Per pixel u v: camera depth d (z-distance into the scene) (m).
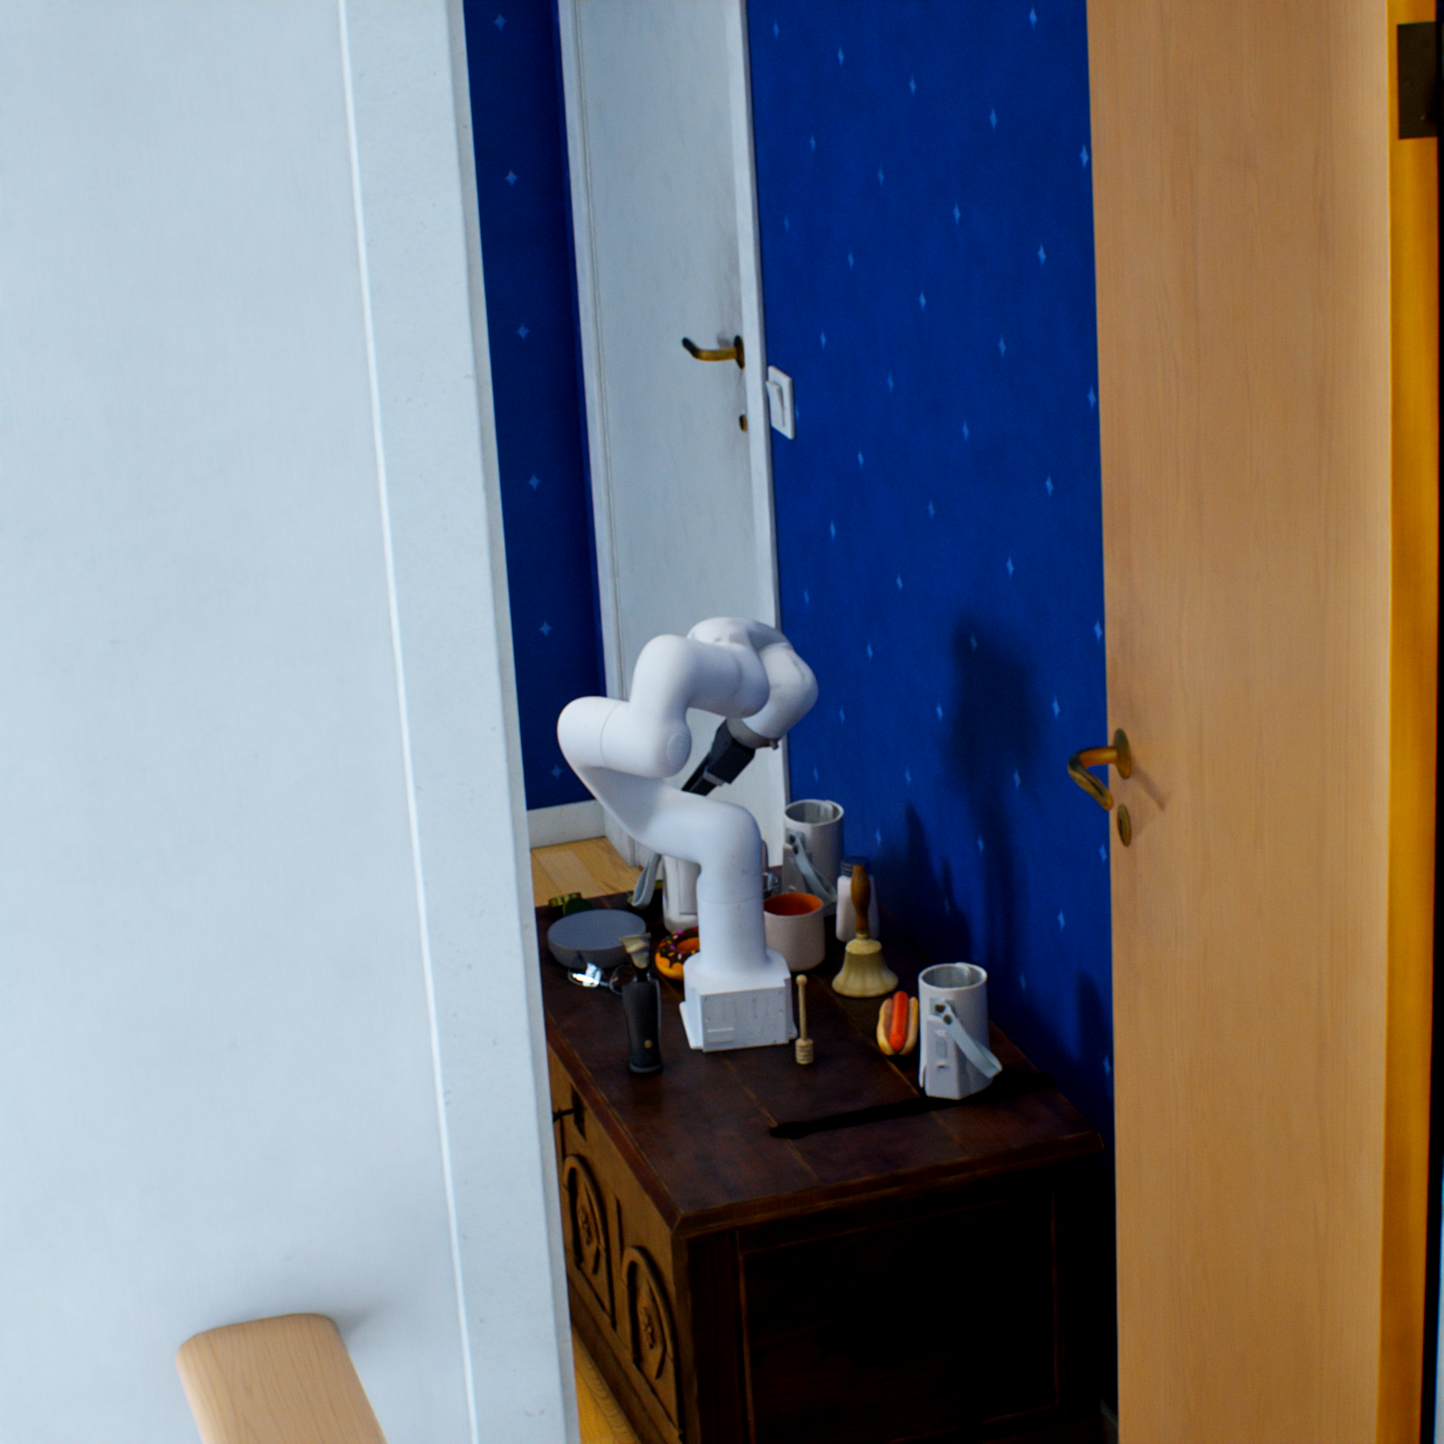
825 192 4.621
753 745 4.338
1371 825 2.795
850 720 4.872
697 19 5.065
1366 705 2.774
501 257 5.974
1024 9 3.851
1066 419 3.927
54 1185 2.362
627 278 5.663
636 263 5.596
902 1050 4.207
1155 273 3.182
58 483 2.217
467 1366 2.488
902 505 4.518
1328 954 2.935
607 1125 4.121
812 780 5.092
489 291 5.986
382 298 2.231
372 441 2.272
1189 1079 3.383
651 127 5.389
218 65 2.167
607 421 5.932
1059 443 3.959
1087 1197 4.040
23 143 2.145
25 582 2.230
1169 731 3.315
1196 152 3.021
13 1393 2.400
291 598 2.288
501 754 2.351
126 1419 2.432
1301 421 2.844
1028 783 4.227
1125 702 3.451
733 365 5.161
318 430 2.259
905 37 4.232
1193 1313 3.458
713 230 5.153
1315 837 2.934
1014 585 4.170
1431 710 2.731
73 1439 2.425
